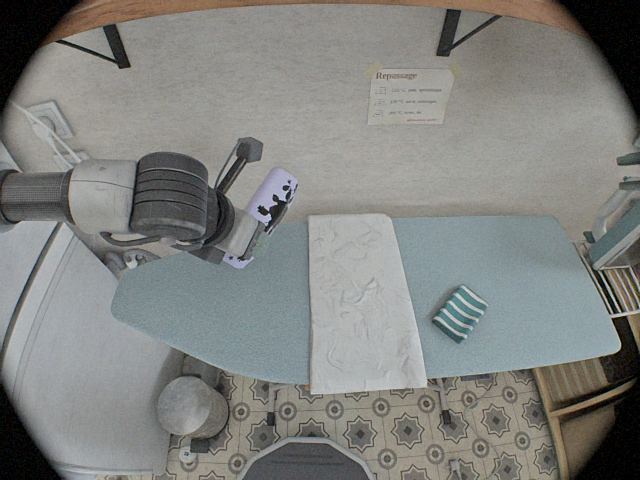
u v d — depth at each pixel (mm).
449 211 774
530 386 1265
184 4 224
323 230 674
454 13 405
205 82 487
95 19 220
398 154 624
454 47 418
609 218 811
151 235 275
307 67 476
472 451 1123
